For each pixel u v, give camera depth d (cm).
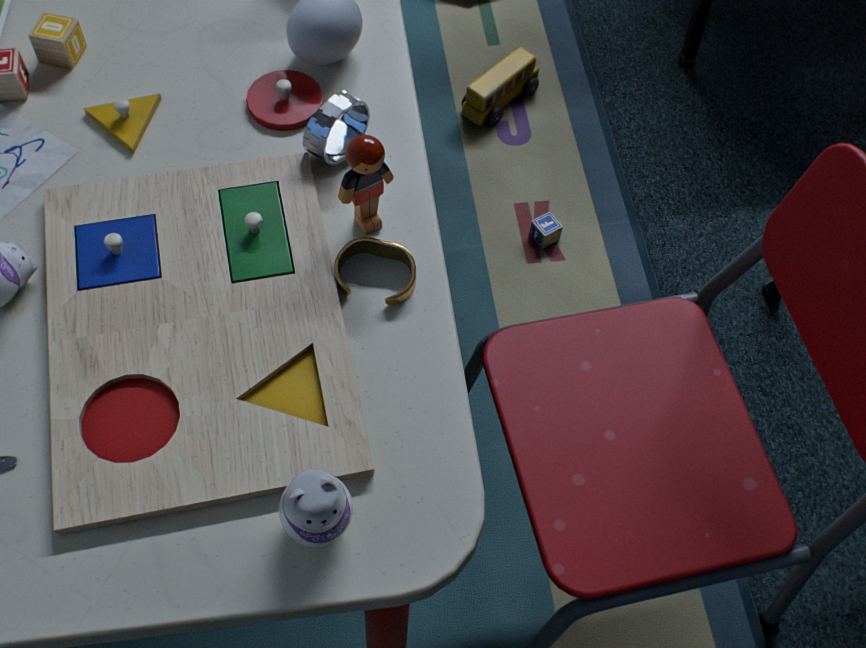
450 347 76.7
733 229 150.1
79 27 89.8
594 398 99.4
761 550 92.4
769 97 165.0
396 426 73.0
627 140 158.7
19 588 65.7
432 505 69.9
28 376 73.9
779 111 163.4
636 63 167.9
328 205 83.5
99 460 69.4
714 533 92.9
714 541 92.5
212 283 77.5
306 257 79.2
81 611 65.1
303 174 83.6
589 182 153.0
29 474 69.9
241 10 95.5
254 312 76.3
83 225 79.8
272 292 77.3
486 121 156.9
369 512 69.4
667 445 97.3
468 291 141.5
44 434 71.5
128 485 68.5
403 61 92.8
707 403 99.9
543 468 95.2
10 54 86.5
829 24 175.0
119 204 81.2
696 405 99.8
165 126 87.4
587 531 92.2
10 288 74.7
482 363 108.2
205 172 83.3
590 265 144.8
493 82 153.7
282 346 74.8
